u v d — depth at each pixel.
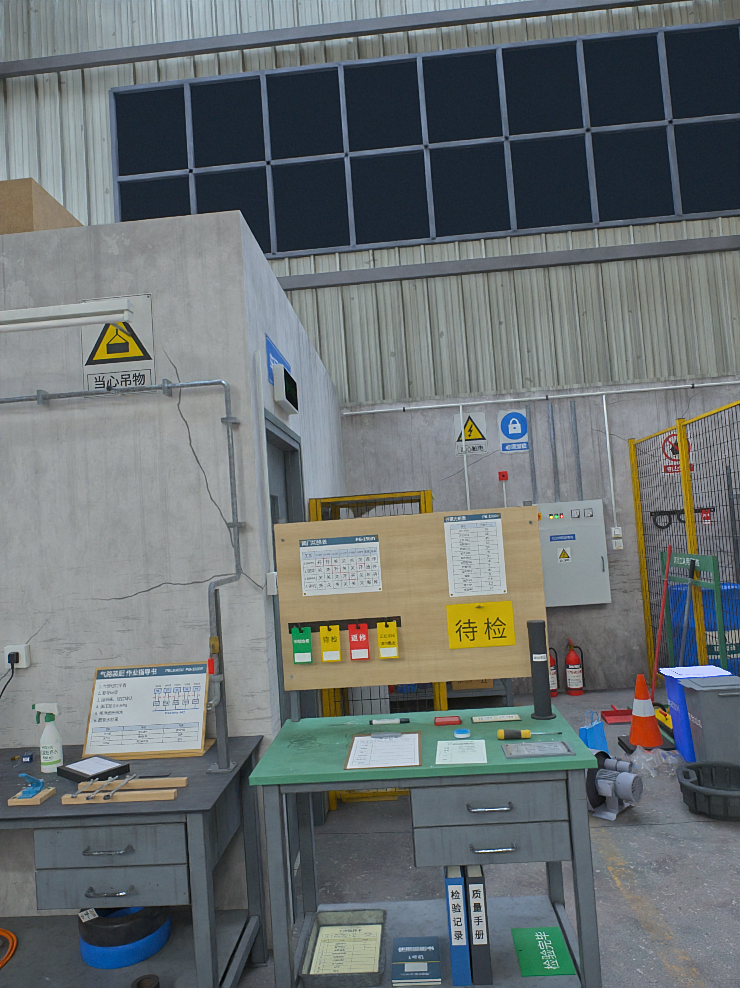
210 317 2.642
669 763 4.092
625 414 6.077
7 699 2.622
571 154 6.265
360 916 2.329
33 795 2.002
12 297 2.696
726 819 3.274
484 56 6.359
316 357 4.763
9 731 2.616
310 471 4.062
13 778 2.236
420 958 2.087
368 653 2.452
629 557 6.017
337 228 6.368
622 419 6.076
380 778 1.931
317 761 2.049
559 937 2.168
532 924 2.255
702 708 3.771
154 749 2.372
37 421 2.666
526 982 1.970
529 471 6.106
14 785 2.166
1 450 2.670
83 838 1.917
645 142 6.228
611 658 5.987
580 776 1.927
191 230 2.663
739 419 6.014
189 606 2.595
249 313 2.699
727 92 6.203
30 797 1.991
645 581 5.919
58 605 2.627
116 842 1.911
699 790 3.304
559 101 6.295
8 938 2.369
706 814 3.352
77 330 2.673
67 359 2.670
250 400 2.617
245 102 6.481
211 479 2.612
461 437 6.154
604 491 6.057
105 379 2.654
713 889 2.698
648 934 2.440
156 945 2.239
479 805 1.944
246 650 2.574
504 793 1.941
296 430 3.652
